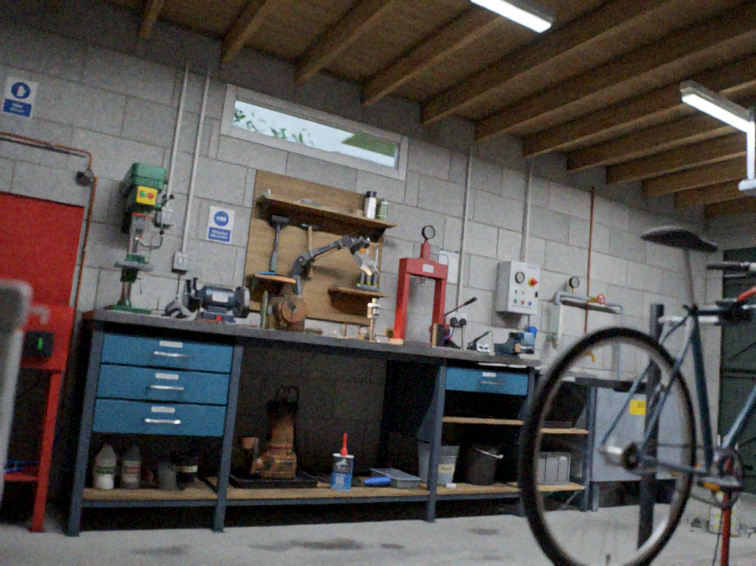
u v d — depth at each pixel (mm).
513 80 3352
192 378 2710
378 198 3887
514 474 3903
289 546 2611
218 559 2351
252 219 3476
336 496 3010
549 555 1516
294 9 3116
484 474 3599
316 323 3654
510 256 4419
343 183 3793
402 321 3697
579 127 4071
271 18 3220
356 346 3077
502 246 4387
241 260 3453
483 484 3599
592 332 1628
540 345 4514
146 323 2595
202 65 3401
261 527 2858
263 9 2872
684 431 1816
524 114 3885
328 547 2652
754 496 4915
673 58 2971
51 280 2917
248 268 3449
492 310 4314
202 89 3393
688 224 5487
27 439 2881
